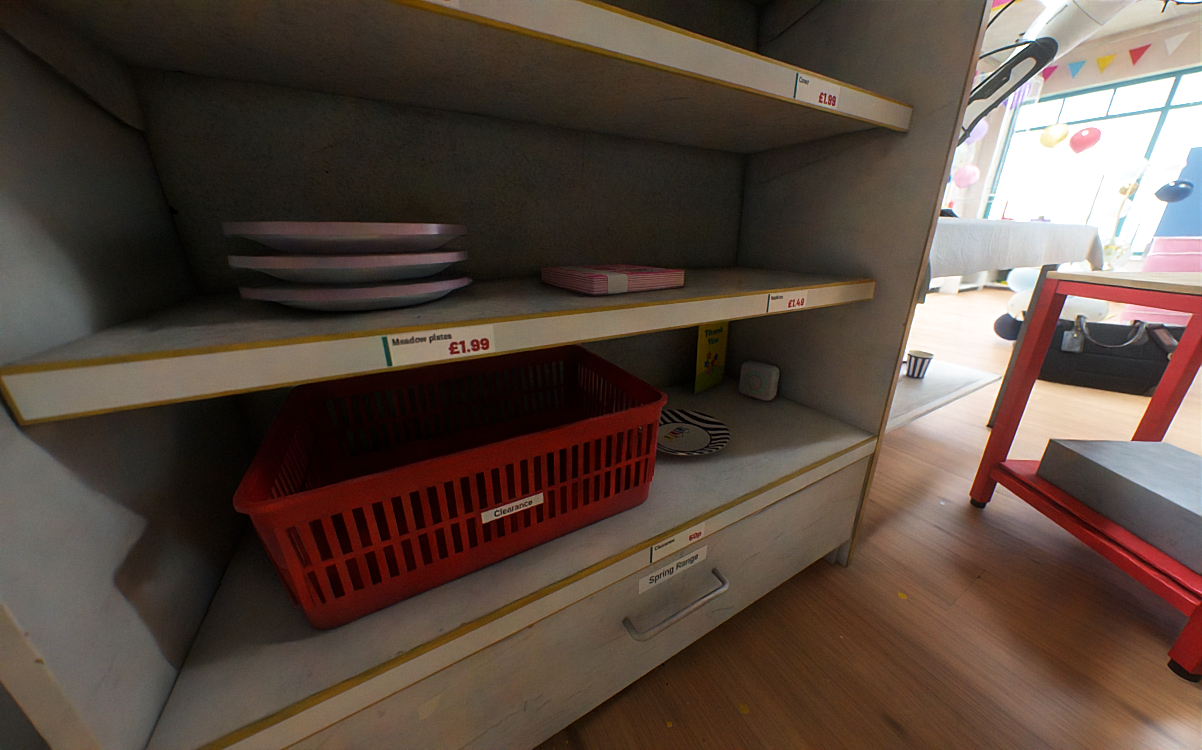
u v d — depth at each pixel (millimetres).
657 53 388
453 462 385
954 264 748
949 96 591
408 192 599
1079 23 801
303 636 379
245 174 504
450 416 672
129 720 289
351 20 339
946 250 729
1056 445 914
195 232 496
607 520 533
